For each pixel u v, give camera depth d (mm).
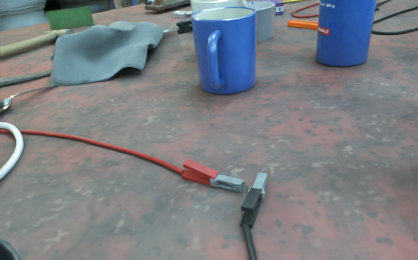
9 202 275
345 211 236
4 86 528
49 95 478
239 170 287
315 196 251
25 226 249
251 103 401
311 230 223
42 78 547
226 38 387
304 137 325
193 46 641
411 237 212
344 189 256
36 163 323
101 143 339
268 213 240
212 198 259
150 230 235
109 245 226
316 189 258
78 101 450
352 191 253
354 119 348
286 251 210
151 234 232
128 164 309
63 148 344
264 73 485
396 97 384
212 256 211
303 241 216
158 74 518
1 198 280
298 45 592
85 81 510
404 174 265
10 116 425
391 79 429
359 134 322
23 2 2122
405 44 548
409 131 319
